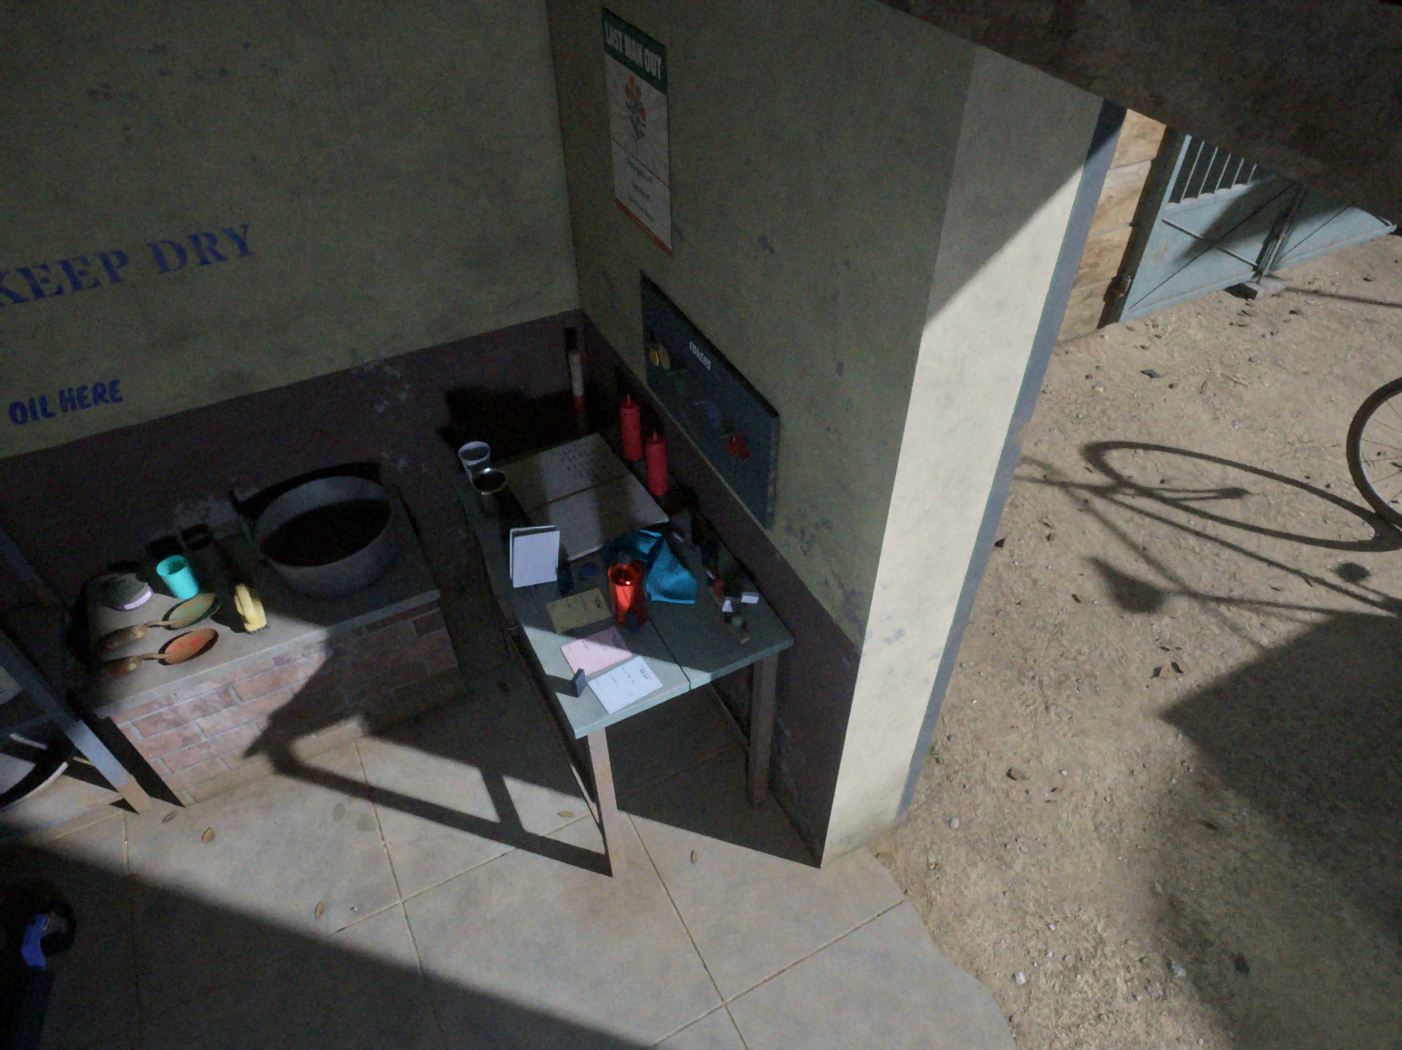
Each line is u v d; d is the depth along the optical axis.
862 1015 2.158
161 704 2.245
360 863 2.409
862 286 1.332
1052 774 2.636
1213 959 2.266
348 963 2.226
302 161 2.042
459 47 2.050
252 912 2.311
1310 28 0.673
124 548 2.427
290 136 1.999
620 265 2.226
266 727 2.468
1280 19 0.689
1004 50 0.932
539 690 2.819
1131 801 2.579
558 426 2.888
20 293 1.938
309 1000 2.163
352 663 2.473
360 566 2.353
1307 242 4.675
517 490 2.333
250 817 2.499
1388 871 2.437
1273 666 2.932
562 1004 2.166
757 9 1.330
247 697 2.367
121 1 1.717
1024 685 2.864
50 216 1.877
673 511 2.280
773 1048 2.104
